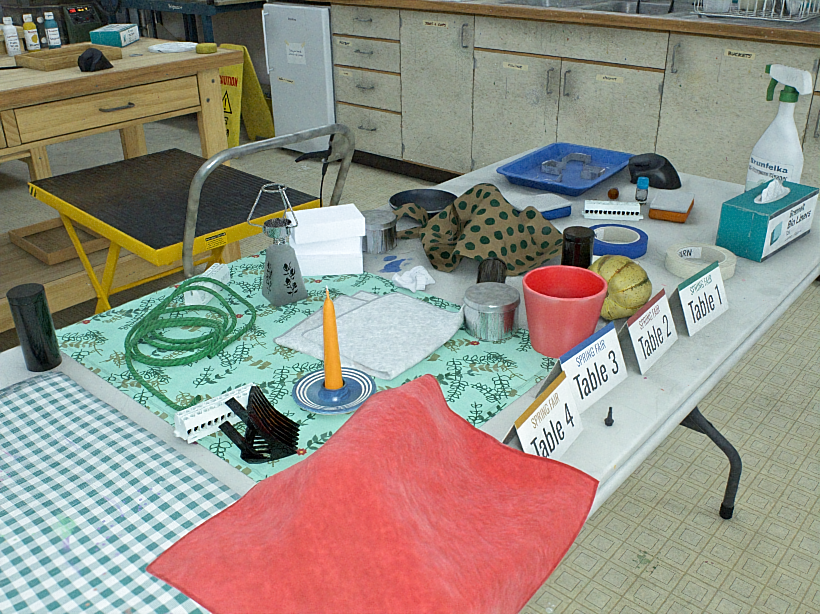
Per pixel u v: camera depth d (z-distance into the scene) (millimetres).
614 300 1084
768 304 1156
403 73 3831
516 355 1032
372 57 3929
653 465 1976
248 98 4669
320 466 705
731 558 1685
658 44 2940
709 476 1933
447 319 1104
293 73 4289
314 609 654
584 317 981
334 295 1200
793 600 1576
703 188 1643
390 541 672
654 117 3055
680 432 2099
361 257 1258
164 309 1145
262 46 5358
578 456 840
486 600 673
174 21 5935
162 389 969
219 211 1848
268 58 4383
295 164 4407
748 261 1299
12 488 788
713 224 1453
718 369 1027
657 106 3031
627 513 1820
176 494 774
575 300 962
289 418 910
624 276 1067
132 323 1128
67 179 2098
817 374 2348
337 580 670
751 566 1662
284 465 832
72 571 686
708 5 2880
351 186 4035
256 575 675
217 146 2718
